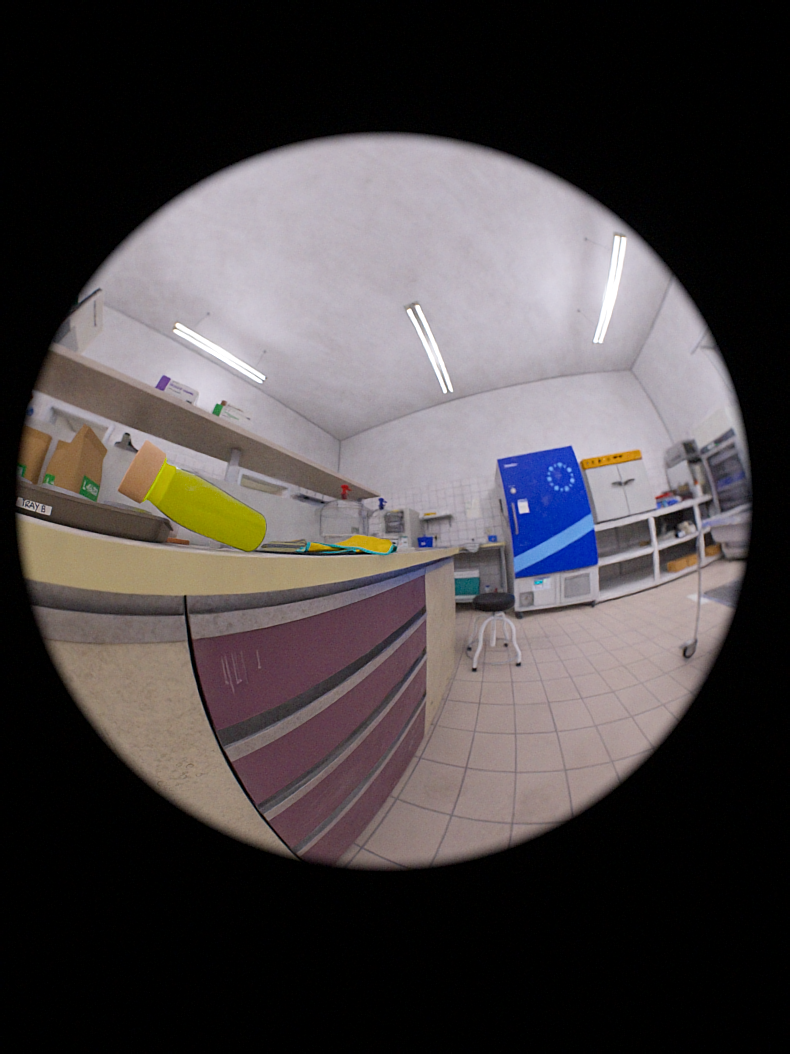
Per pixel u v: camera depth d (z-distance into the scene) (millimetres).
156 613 74
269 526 752
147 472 94
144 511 119
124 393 211
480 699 633
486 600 1093
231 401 2345
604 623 807
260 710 104
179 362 1457
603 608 1024
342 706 192
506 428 2851
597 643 648
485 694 661
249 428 635
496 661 955
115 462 232
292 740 109
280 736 100
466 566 2772
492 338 2025
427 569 607
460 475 3144
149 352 997
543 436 2483
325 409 3672
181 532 425
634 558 1331
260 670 126
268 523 750
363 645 271
